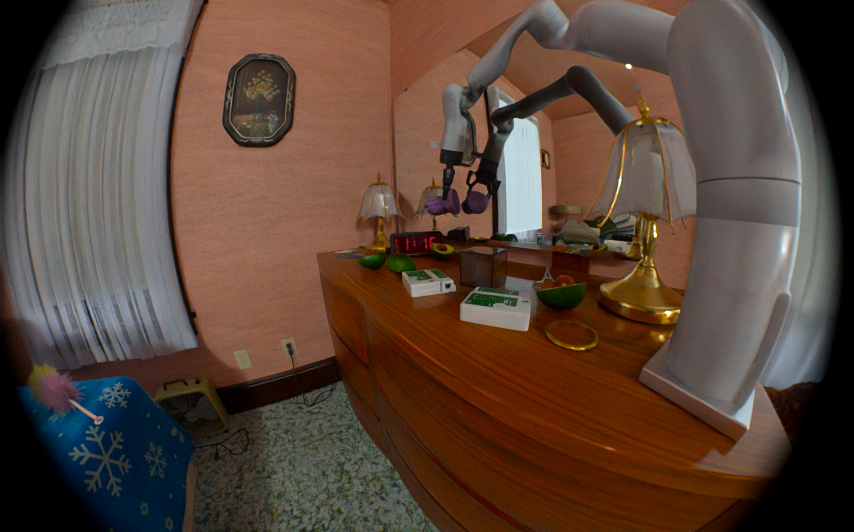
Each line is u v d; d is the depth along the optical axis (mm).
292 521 324
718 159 59
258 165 772
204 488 306
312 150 916
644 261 234
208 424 542
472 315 287
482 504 181
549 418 119
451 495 240
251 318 813
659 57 100
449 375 195
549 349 205
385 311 342
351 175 1061
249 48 603
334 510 400
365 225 1147
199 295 655
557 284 289
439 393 224
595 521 70
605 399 118
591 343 187
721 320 61
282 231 882
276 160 819
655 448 59
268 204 827
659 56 99
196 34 415
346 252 929
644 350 154
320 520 353
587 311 272
